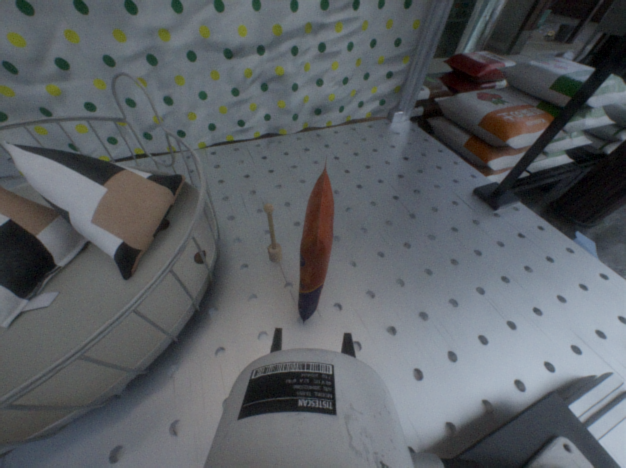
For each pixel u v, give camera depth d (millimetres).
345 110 620
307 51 489
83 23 353
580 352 296
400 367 275
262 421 78
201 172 274
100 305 301
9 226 272
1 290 266
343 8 454
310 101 573
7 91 378
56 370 150
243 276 340
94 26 358
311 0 432
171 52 403
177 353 274
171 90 441
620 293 349
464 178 509
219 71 457
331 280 342
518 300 335
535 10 3404
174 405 244
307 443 71
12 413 231
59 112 408
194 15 389
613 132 1583
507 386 267
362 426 78
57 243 310
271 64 482
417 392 260
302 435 73
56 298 304
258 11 419
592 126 1289
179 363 268
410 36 540
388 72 592
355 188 473
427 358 282
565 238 412
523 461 201
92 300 305
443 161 547
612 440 241
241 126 546
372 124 645
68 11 341
